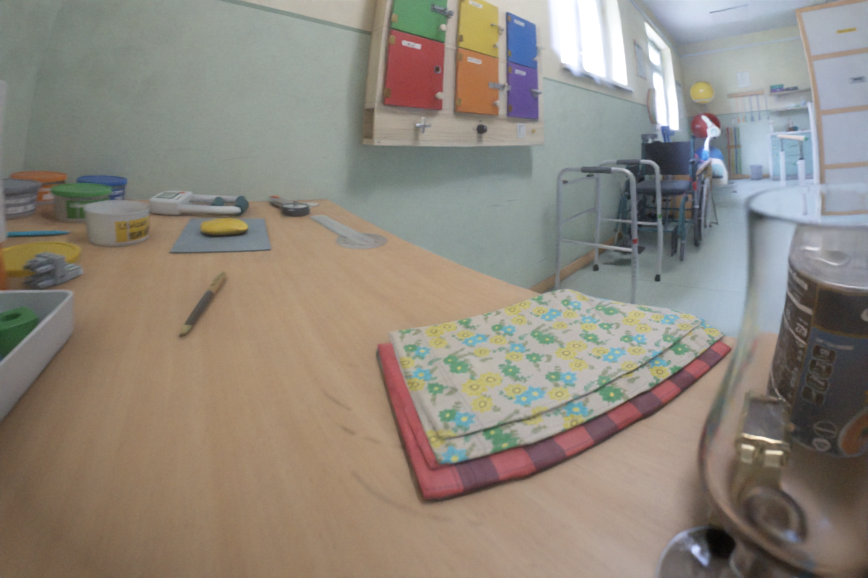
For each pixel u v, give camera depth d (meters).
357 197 0.868
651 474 0.070
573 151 1.846
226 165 0.616
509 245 1.319
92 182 0.322
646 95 3.234
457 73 1.116
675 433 0.092
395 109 0.925
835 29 1.440
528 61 1.442
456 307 0.274
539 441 0.098
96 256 0.191
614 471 0.076
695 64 5.418
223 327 0.167
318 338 0.189
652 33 4.141
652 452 0.083
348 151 0.876
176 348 0.123
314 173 0.787
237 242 0.360
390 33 0.934
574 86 1.964
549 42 1.815
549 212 1.581
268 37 0.742
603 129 2.220
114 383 0.073
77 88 0.372
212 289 0.210
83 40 0.386
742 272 1.303
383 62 0.915
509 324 0.223
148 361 0.100
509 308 0.248
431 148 1.105
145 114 0.487
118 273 0.181
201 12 0.608
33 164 0.282
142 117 0.481
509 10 1.574
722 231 2.073
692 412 0.104
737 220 2.282
